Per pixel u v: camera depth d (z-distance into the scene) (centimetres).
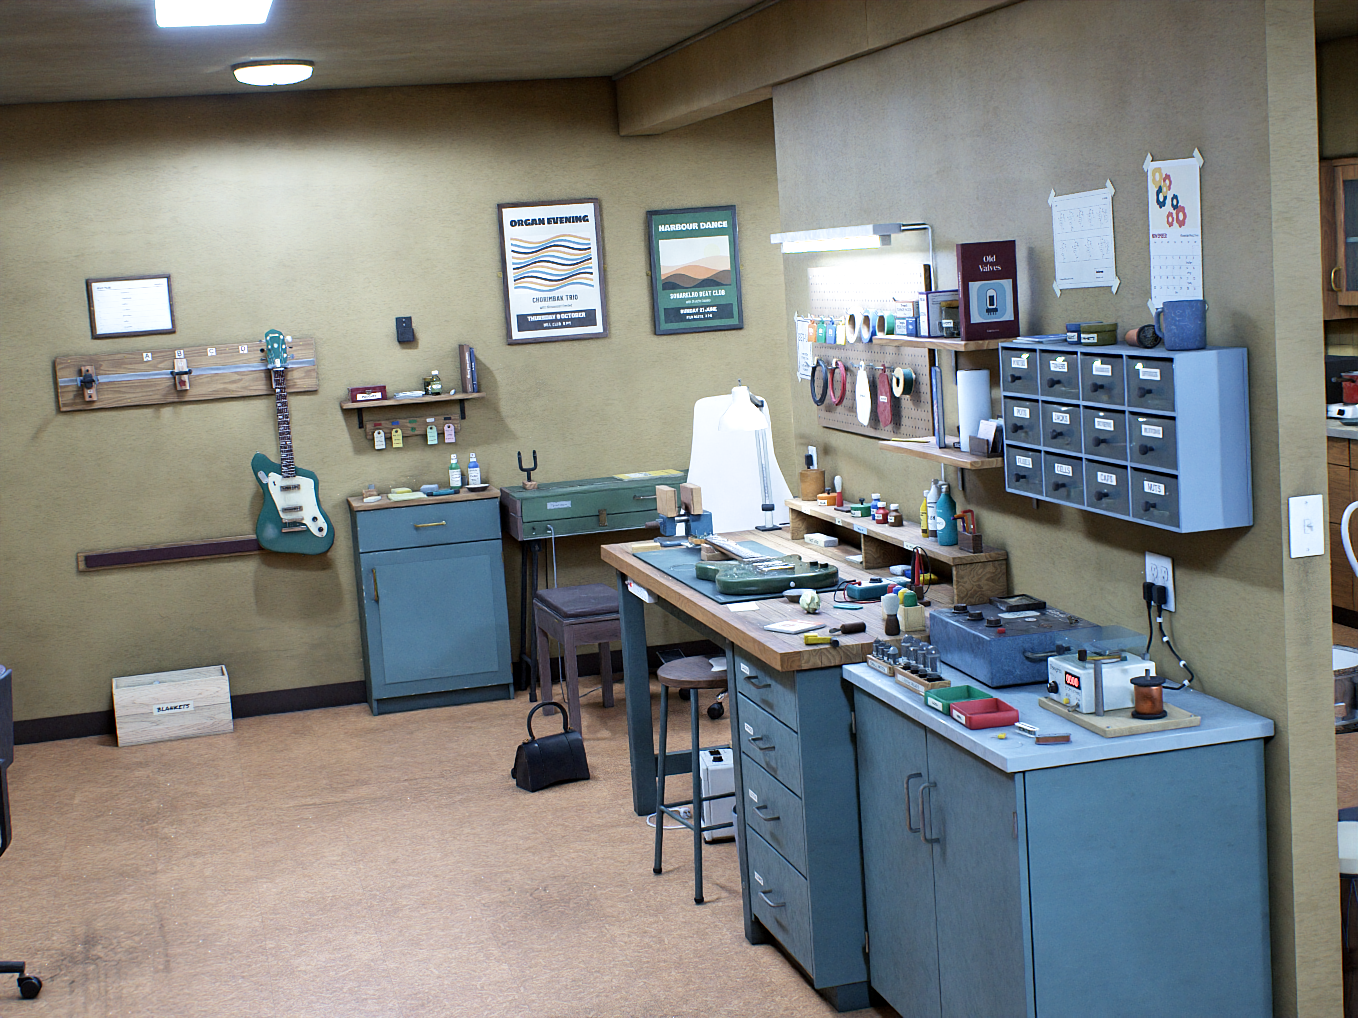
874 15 541.4
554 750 696.0
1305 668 375.1
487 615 832.7
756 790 504.7
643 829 635.9
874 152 563.3
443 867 610.3
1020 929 373.2
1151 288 411.2
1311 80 362.8
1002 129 476.2
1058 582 470.3
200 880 614.4
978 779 386.6
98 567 819.9
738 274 875.0
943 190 516.0
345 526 845.1
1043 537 476.1
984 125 486.3
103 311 811.0
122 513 821.7
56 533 815.9
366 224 834.3
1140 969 379.1
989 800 382.1
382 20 615.2
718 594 535.3
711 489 763.1
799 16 603.9
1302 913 380.4
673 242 866.4
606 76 853.2
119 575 823.9
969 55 491.1
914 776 417.4
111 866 636.2
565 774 697.1
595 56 767.9
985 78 483.0
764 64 643.2
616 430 870.3
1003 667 420.0
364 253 835.4
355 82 804.0
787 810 478.5
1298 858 379.0
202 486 828.6
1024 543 487.4
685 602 541.1
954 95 502.8
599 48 740.1
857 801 467.6
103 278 808.9
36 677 819.8
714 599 529.2
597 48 739.6
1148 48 402.5
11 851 661.7
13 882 626.2
